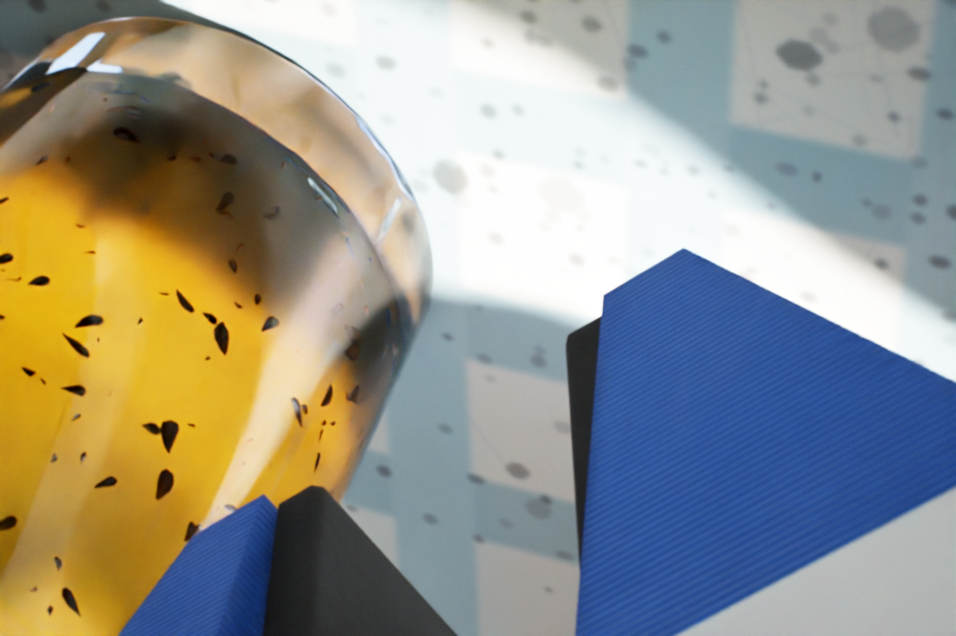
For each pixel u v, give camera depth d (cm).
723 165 30.0
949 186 29.0
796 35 28.3
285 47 31.5
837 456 5.8
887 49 28.0
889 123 28.7
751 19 28.4
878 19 27.7
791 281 30.9
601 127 30.4
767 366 6.4
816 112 29.0
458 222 32.4
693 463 6.2
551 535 36.1
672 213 30.9
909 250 29.8
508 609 37.7
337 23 30.9
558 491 35.3
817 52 28.4
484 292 33.1
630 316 7.4
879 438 5.7
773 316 6.7
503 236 32.3
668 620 5.6
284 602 7.6
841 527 5.5
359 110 31.7
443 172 31.9
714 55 29.0
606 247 31.7
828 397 6.1
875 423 5.8
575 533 35.8
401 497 36.8
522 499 35.8
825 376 6.2
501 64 30.3
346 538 8.0
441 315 33.8
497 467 35.5
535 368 33.8
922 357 30.9
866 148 29.0
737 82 29.1
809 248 30.4
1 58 33.6
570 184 31.2
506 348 33.7
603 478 6.5
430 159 31.8
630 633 5.7
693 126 29.8
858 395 6.0
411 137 31.7
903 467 5.5
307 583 7.6
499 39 30.0
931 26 27.5
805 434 6.0
